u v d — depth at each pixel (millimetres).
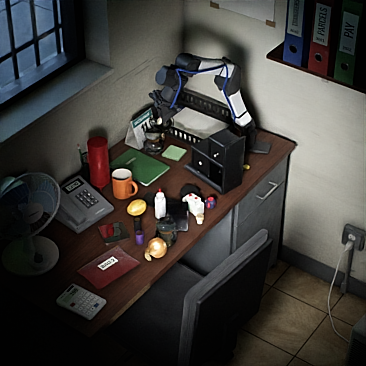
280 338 3595
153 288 3200
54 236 3019
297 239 3852
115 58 3255
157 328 3022
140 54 3391
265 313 3713
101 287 2795
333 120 3360
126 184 3145
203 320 2677
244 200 3298
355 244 3584
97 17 3143
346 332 3621
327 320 3679
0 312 2977
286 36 2912
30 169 3068
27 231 2833
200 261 3564
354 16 2697
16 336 3002
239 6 3341
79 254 2945
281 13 3237
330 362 3486
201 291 2616
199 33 3553
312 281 3875
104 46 3205
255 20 3333
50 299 2768
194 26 3549
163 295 3174
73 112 3160
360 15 2681
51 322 2766
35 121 2955
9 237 2726
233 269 2702
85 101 3198
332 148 3440
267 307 3743
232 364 3479
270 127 3591
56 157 3177
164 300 3153
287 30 2895
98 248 2971
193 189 3195
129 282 2838
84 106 3205
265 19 3297
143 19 3313
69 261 2916
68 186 3141
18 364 3130
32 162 3062
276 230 3735
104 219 3097
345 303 3762
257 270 2842
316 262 3847
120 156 3390
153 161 3365
